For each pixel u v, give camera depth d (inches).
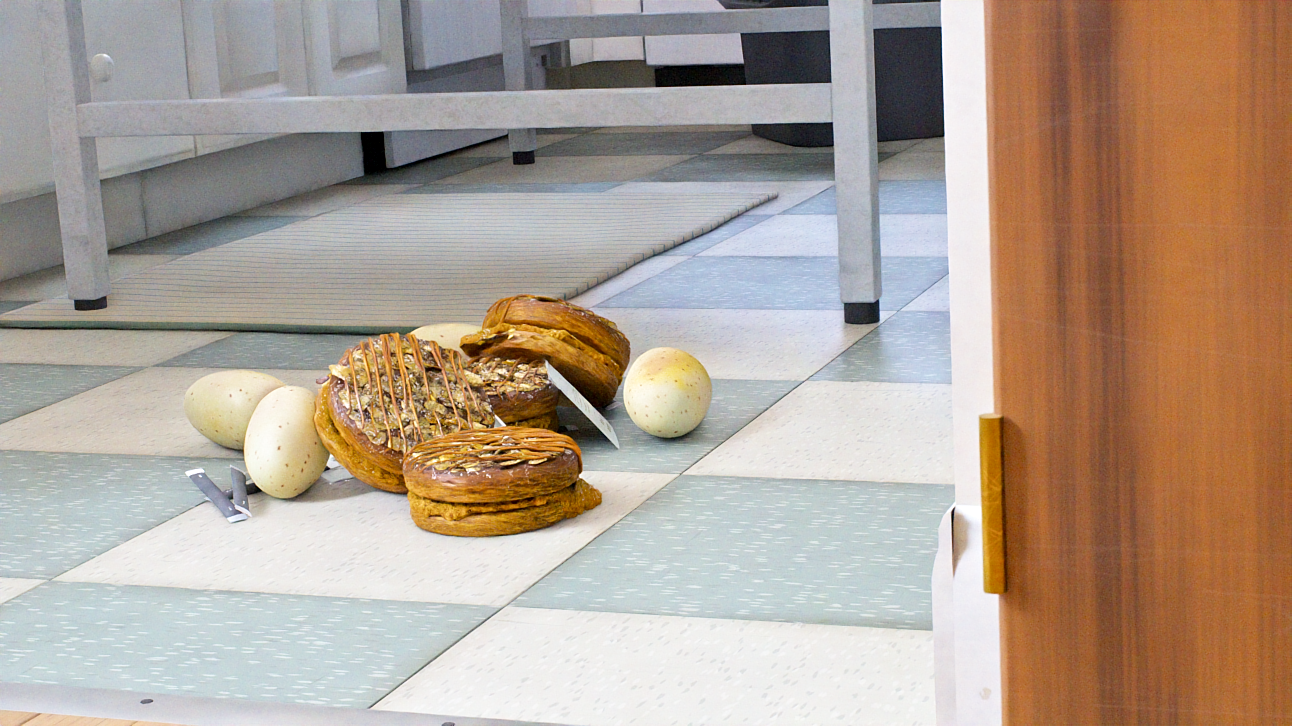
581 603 53.37
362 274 100.16
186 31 112.85
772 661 48.74
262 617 53.61
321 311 91.06
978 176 37.49
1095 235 21.59
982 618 38.69
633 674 48.40
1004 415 22.24
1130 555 22.12
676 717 45.78
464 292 93.91
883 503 60.39
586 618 52.26
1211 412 21.58
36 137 101.35
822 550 56.51
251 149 125.15
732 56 158.82
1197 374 21.55
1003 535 22.46
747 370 77.50
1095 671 22.48
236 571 57.41
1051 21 21.30
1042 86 21.45
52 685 49.31
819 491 61.90
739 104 83.88
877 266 84.24
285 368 81.96
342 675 49.32
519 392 67.25
